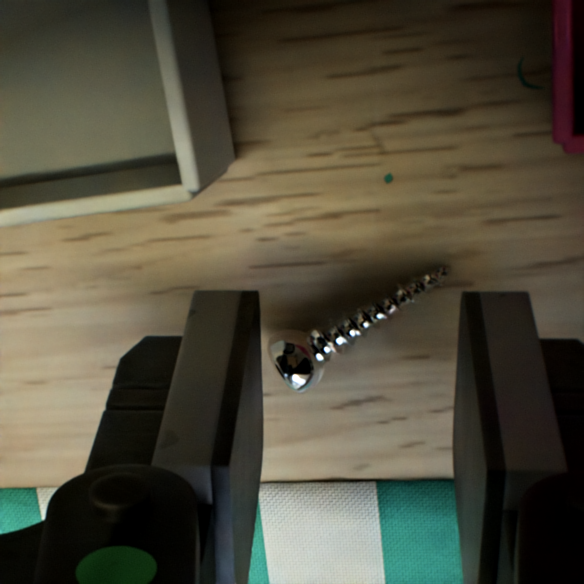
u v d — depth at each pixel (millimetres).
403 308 156
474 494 124
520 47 144
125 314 167
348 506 170
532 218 151
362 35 147
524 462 113
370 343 161
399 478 167
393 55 147
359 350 162
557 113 132
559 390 131
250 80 152
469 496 130
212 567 118
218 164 147
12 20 154
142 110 154
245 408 130
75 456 177
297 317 162
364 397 164
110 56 153
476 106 147
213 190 158
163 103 153
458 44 145
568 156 147
